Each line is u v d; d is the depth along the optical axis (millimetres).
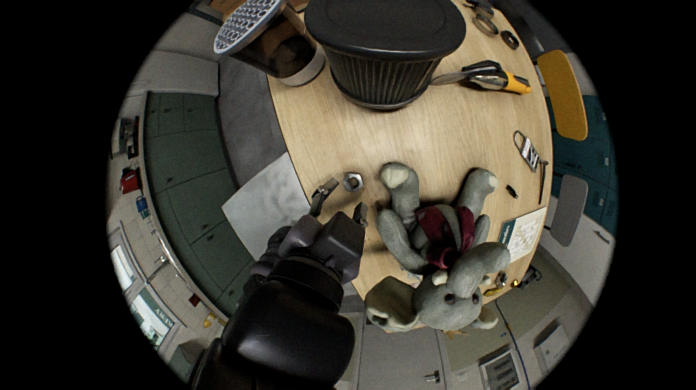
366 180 250
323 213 278
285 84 197
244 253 919
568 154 298
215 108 796
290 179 385
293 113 217
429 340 949
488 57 133
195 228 547
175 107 319
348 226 83
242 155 995
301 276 59
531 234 256
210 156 752
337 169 247
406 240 207
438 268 155
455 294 117
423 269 185
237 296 677
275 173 382
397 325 114
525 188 220
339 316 54
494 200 240
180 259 361
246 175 1057
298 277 58
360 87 136
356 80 116
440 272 135
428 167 234
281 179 387
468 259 114
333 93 203
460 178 234
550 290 453
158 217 264
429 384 462
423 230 195
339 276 80
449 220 187
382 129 220
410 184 204
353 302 1519
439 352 768
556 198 532
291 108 214
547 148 169
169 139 341
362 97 168
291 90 202
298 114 218
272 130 916
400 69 87
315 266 70
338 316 53
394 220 203
